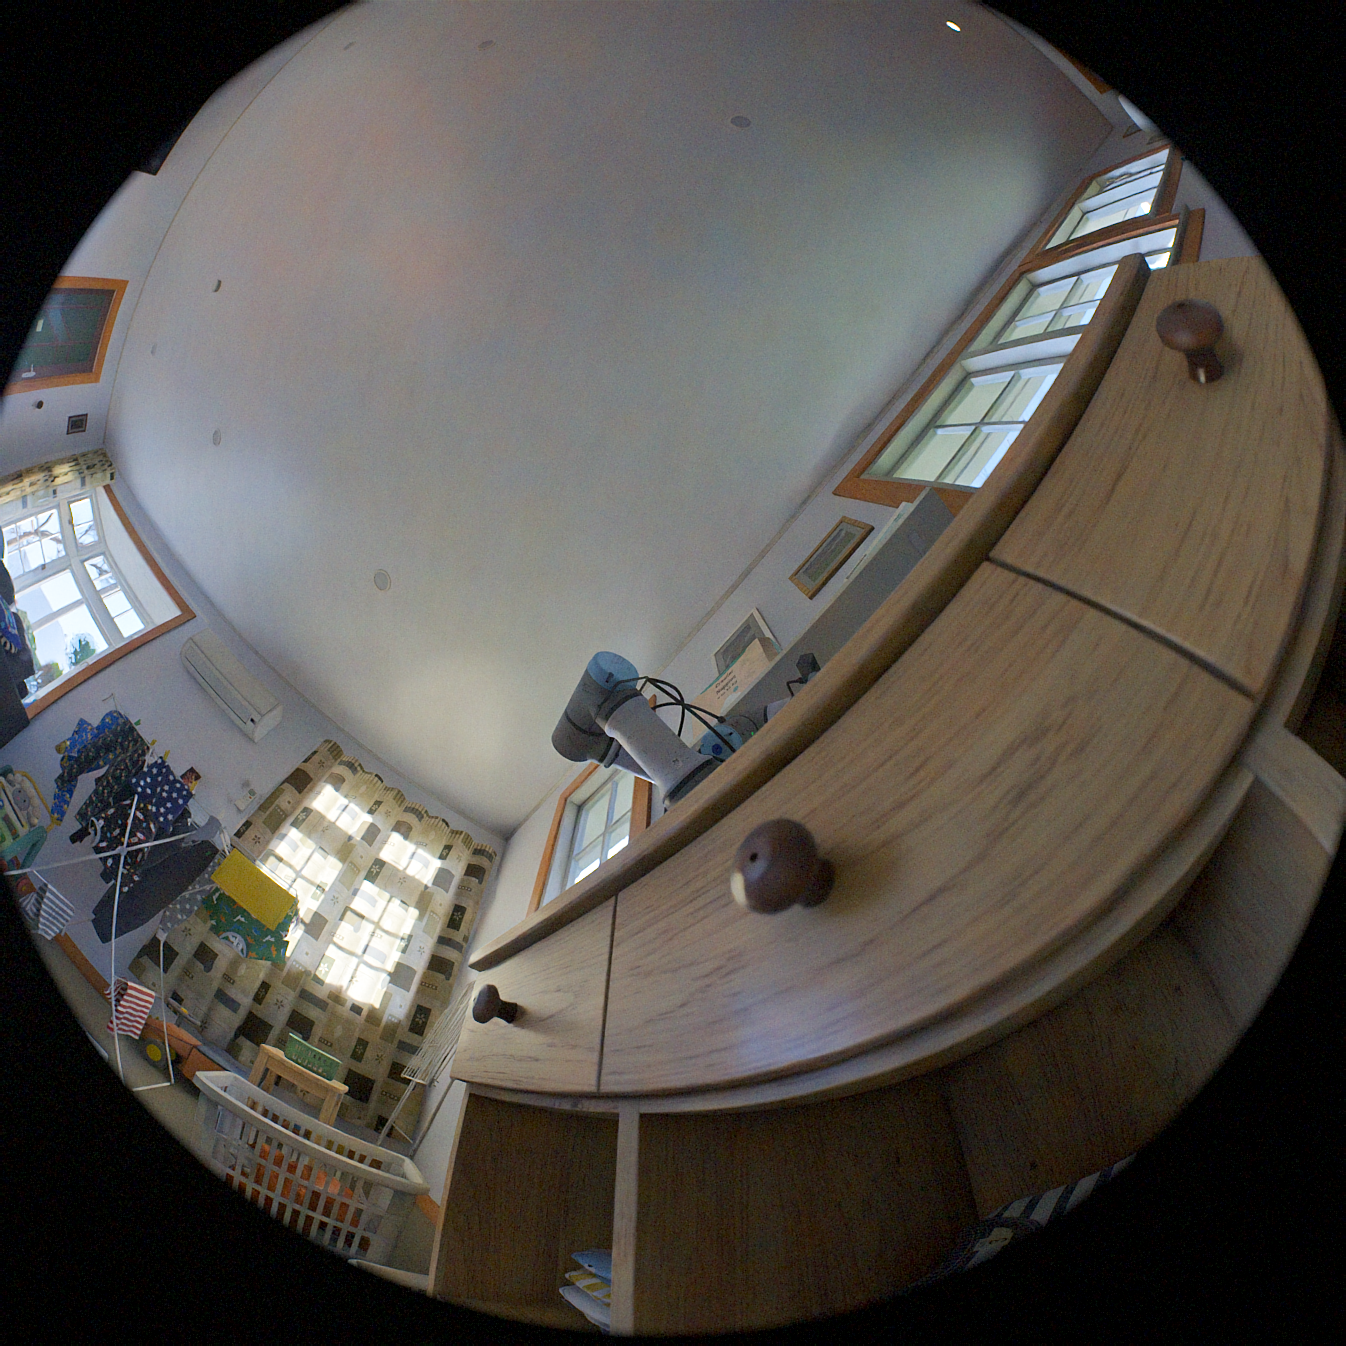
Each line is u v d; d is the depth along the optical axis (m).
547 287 1.323
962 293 1.230
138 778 0.530
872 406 1.519
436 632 1.957
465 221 1.135
